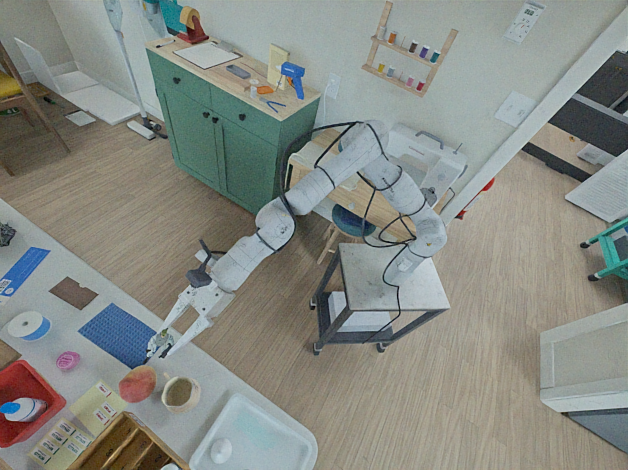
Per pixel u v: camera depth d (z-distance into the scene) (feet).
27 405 1.900
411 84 4.096
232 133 5.040
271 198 5.671
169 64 4.691
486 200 9.268
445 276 6.903
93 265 5.203
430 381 5.269
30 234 2.853
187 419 2.236
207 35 5.230
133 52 6.908
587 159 12.811
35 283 2.590
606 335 5.077
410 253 3.087
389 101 4.542
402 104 4.469
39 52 6.941
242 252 1.891
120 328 2.511
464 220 8.384
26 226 2.894
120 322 2.539
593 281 7.993
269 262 6.058
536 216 9.342
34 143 6.611
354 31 4.148
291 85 4.862
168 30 5.682
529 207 9.577
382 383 5.059
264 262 6.031
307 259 6.319
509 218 8.942
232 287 1.905
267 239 1.895
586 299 7.493
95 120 7.521
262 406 2.398
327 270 4.379
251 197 6.063
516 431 5.064
